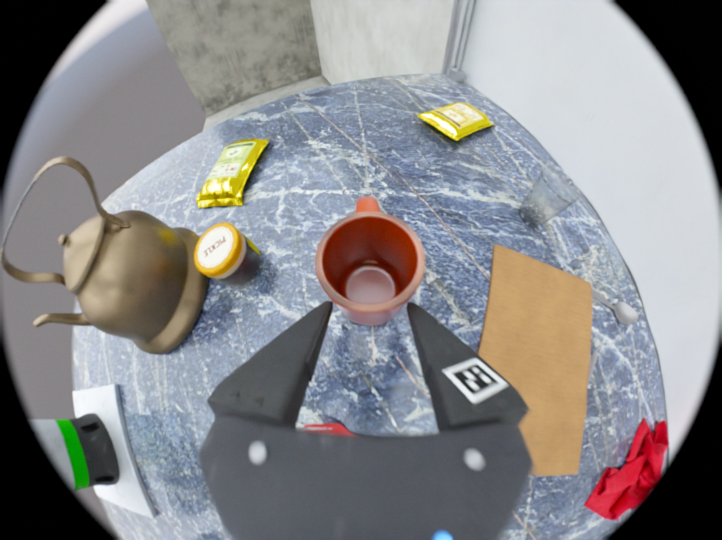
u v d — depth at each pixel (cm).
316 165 34.7
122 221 16.2
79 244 11.3
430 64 68.8
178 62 136.4
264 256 28.5
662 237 15.6
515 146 36.4
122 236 15.7
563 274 24.9
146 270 17.7
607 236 27.5
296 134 38.9
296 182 33.4
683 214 10.2
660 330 16.7
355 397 21.6
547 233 28.1
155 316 19.5
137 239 17.1
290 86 230.7
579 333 21.4
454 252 27.5
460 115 36.0
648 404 13.7
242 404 7.2
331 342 24.0
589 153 26.0
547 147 35.9
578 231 28.1
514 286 24.7
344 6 93.8
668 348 14.4
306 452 5.1
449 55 44.4
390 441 5.5
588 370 19.0
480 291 25.4
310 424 18.5
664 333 15.7
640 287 22.2
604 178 25.2
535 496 13.5
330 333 24.4
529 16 19.1
